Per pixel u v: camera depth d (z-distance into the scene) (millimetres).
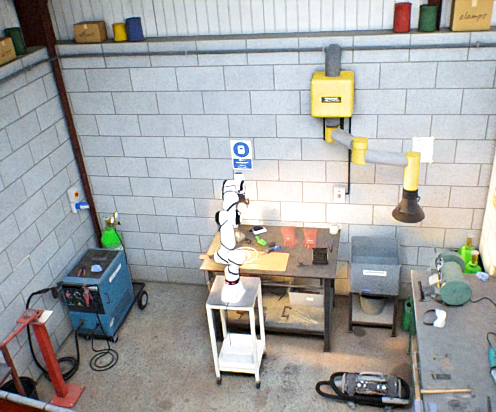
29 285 4712
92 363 5018
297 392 4538
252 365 4554
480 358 3555
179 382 4734
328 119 4460
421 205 4898
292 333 5168
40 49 4744
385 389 4214
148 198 5505
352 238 5096
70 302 4953
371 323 5017
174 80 4791
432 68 4275
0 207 4296
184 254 5779
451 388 3334
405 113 4504
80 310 4990
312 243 4877
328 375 4676
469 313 3941
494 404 3230
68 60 4911
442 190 4781
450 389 3323
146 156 5255
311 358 4865
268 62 4530
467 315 3924
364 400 4253
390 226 5075
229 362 4605
